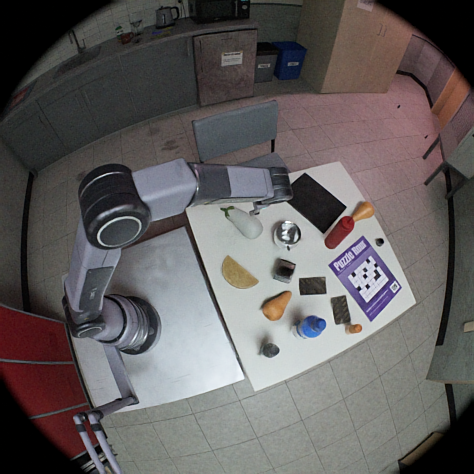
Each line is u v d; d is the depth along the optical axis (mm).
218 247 897
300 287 849
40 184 1879
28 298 1450
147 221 276
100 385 700
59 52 1247
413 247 1736
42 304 1460
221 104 2247
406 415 1225
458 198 1740
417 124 2399
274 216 949
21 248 1528
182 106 2186
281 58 2165
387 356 1422
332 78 2201
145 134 2078
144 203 269
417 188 1970
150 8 1326
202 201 327
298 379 1381
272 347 605
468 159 1409
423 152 2188
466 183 1617
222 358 773
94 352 747
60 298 1494
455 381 1032
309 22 1811
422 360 1391
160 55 1501
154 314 774
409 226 1806
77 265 307
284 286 852
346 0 1191
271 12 1761
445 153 1618
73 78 1276
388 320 808
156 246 909
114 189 240
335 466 1104
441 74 2182
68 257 1617
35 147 1606
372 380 1361
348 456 1132
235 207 909
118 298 622
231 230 923
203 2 1221
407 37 1595
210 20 1425
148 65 1544
